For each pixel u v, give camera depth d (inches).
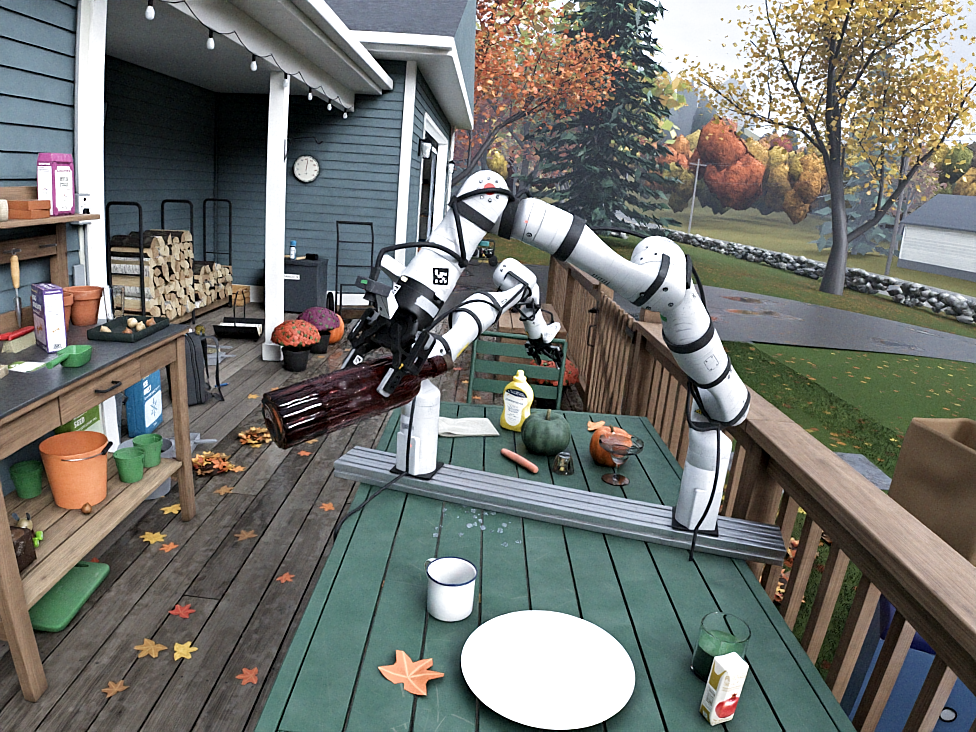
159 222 234.52
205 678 70.19
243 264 291.91
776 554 51.75
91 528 77.82
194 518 104.98
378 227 288.82
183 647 74.55
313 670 36.04
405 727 32.64
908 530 41.81
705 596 47.07
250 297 296.19
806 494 55.10
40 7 79.89
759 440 60.72
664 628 42.97
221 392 168.81
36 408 62.27
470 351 238.41
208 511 107.84
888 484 145.71
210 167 274.46
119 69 191.20
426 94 325.20
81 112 94.98
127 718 62.26
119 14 135.02
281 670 35.65
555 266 291.57
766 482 64.17
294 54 184.60
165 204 237.36
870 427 188.86
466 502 58.27
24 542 66.45
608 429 70.80
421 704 34.42
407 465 57.81
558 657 38.98
